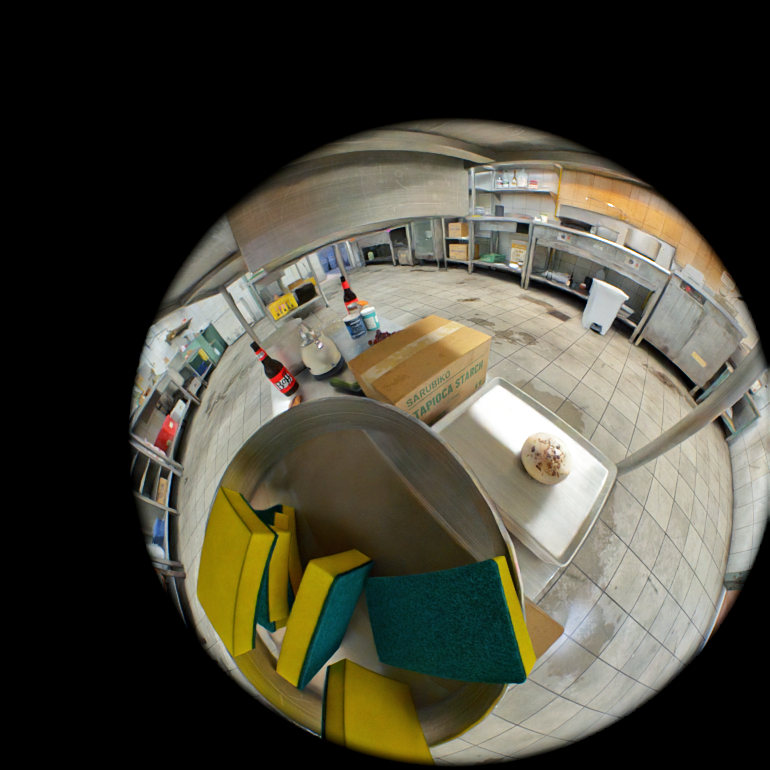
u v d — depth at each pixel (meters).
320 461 0.193
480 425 0.413
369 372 0.368
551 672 0.271
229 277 0.273
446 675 0.053
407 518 0.162
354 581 0.097
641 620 0.287
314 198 0.077
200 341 1.199
